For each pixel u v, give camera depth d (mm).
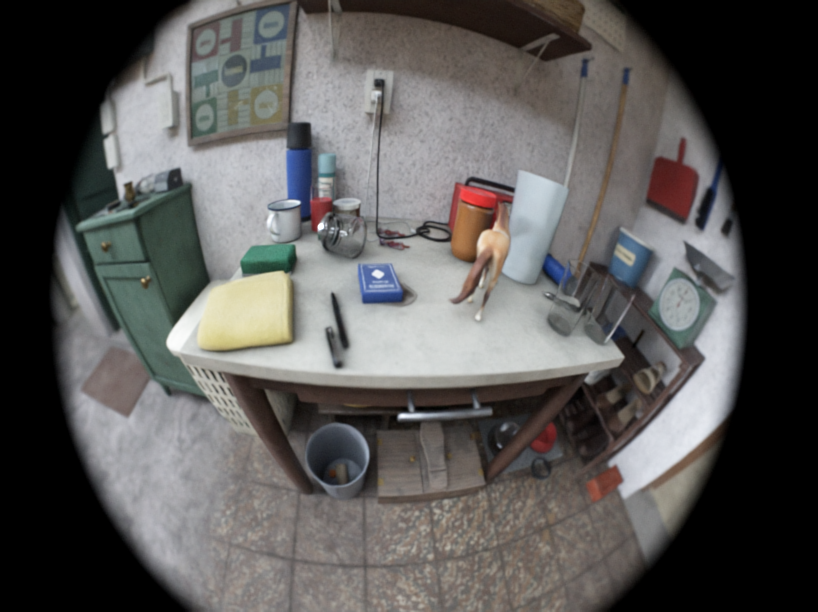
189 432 744
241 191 650
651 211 666
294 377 278
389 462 735
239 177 624
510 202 615
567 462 846
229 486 642
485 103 567
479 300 433
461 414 311
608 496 664
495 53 475
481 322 383
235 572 406
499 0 267
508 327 380
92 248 372
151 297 519
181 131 489
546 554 536
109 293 473
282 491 694
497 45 460
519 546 583
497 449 889
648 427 621
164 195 471
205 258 754
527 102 556
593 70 453
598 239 827
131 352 924
